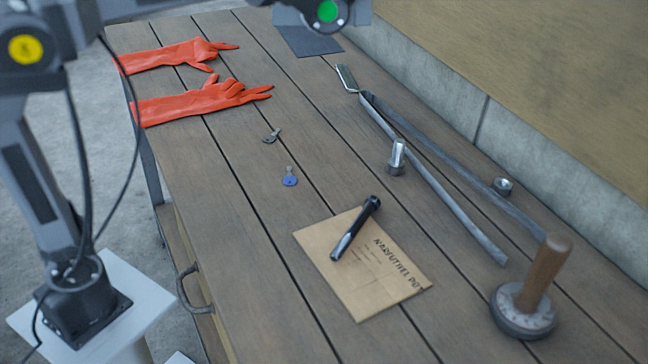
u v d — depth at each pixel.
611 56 0.641
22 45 0.420
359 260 0.718
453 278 0.706
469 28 0.857
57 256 0.563
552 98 0.741
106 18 0.462
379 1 1.079
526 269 0.725
